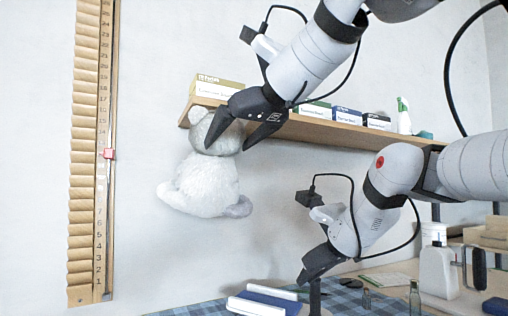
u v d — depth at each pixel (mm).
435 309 704
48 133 601
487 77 1820
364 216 358
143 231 693
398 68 1290
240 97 358
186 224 749
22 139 578
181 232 742
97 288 625
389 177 300
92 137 624
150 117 713
